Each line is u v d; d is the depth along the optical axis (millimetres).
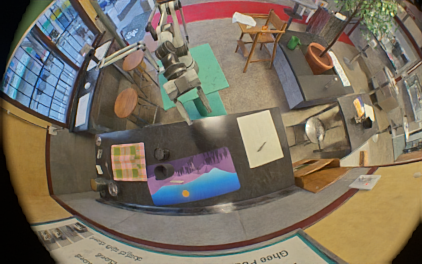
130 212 471
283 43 1569
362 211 153
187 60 685
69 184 403
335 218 215
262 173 647
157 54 296
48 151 273
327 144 1568
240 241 277
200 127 722
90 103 693
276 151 685
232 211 528
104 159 624
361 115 942
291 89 1611
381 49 1496
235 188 618
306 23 2566
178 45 588
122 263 92
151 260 152
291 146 1492
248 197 604
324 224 220
